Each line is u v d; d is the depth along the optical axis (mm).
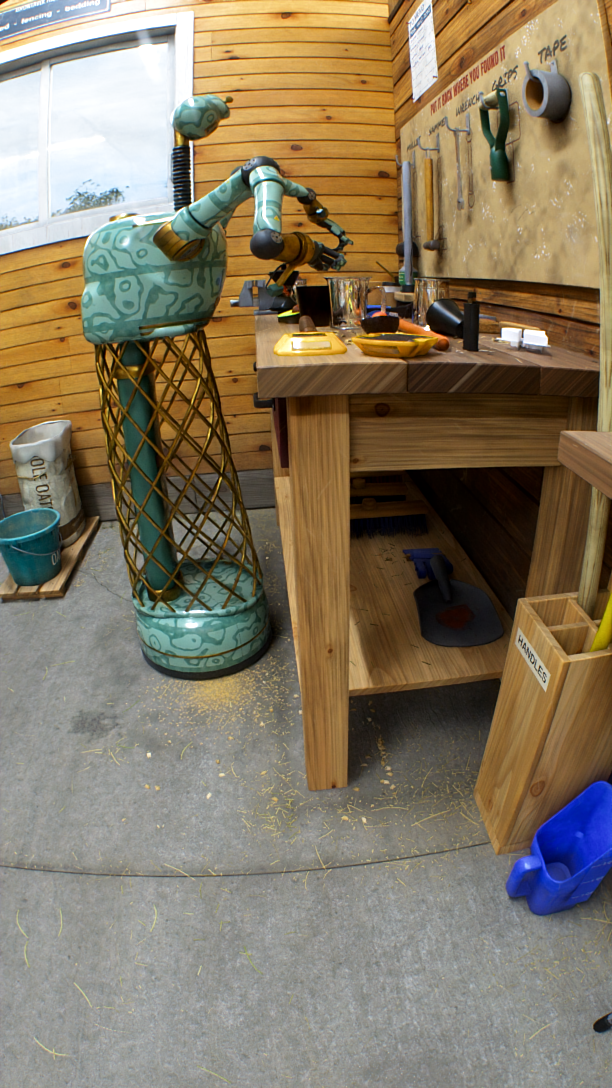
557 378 736
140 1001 714
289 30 1512
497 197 1087
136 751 1279
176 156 1029
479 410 832
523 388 740
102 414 1269
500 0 751
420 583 1525
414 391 729
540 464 886
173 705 1431
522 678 887
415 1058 622
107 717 1382
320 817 1112
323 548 896
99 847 1018
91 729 1339
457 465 873
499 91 842
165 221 1026
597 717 817
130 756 1263
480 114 956
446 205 1414
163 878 964
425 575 1529
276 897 935
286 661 1595
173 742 1311
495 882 935
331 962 807
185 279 1103
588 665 754
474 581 1526
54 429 2218
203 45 1512
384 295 1145
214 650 1483
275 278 1337
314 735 1092
